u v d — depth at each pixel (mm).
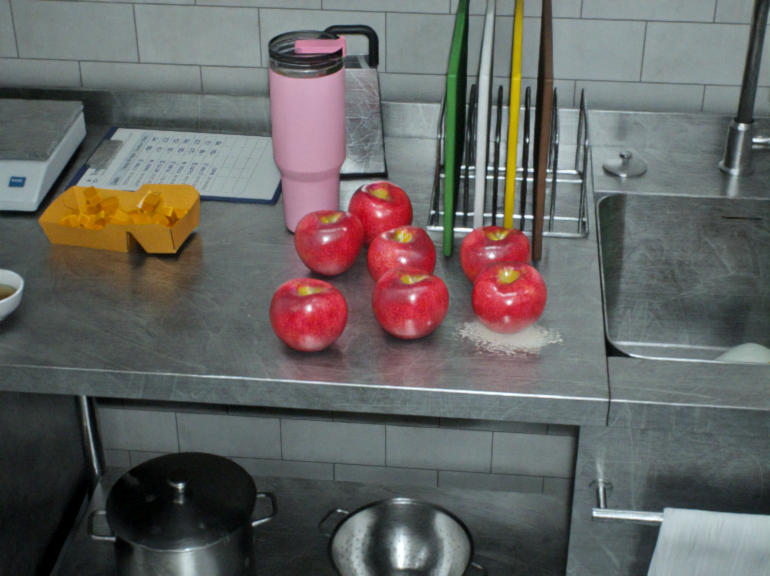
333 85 1714
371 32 1910
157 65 2120
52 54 2128
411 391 1527
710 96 2054
